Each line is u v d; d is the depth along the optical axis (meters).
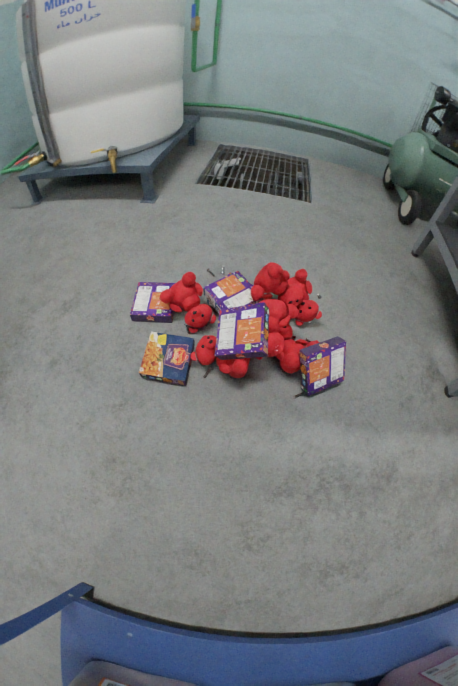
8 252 0.934
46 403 0.669
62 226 1.020
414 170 1.030
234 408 0.726
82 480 0.590
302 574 0.532
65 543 0.502
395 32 0.621
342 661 0.323
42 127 0.714
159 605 0.464
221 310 0.731
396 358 0.848
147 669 0.293
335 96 1.115
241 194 1.195
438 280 1.078
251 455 0.672
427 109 0.983
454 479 0.659
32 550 0.468
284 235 1.072
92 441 0.642
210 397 0.734
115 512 0.566
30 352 0.734
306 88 1.111
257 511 0.606
